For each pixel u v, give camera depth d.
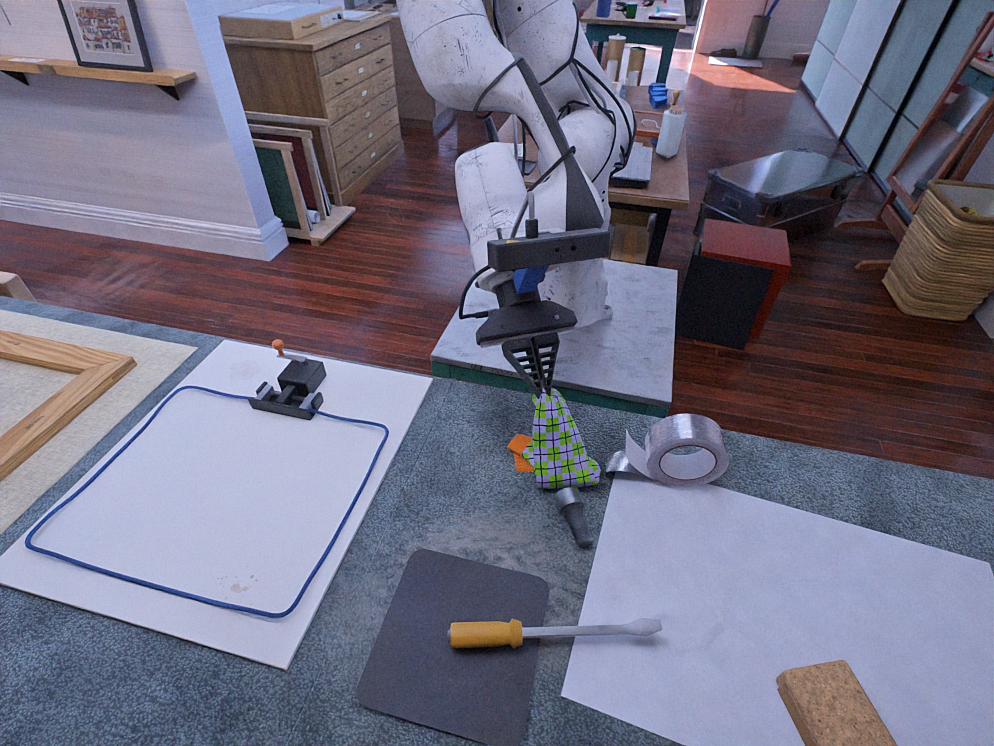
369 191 3.369
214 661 0.494
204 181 2.497
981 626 0.529
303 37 2.705
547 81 0.786
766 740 0.453
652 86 2.363
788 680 0.467
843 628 0.525
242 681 0.482
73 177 2.681
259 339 2.225
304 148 2.668
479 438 0.704
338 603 0.536
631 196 1.555
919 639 0.519
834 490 0.651
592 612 0.533
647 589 0.552
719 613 0.534
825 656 0.505
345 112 3.016
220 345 0.831
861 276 2.690
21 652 0.497
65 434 0.696
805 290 2.582
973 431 1.899
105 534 0.583
